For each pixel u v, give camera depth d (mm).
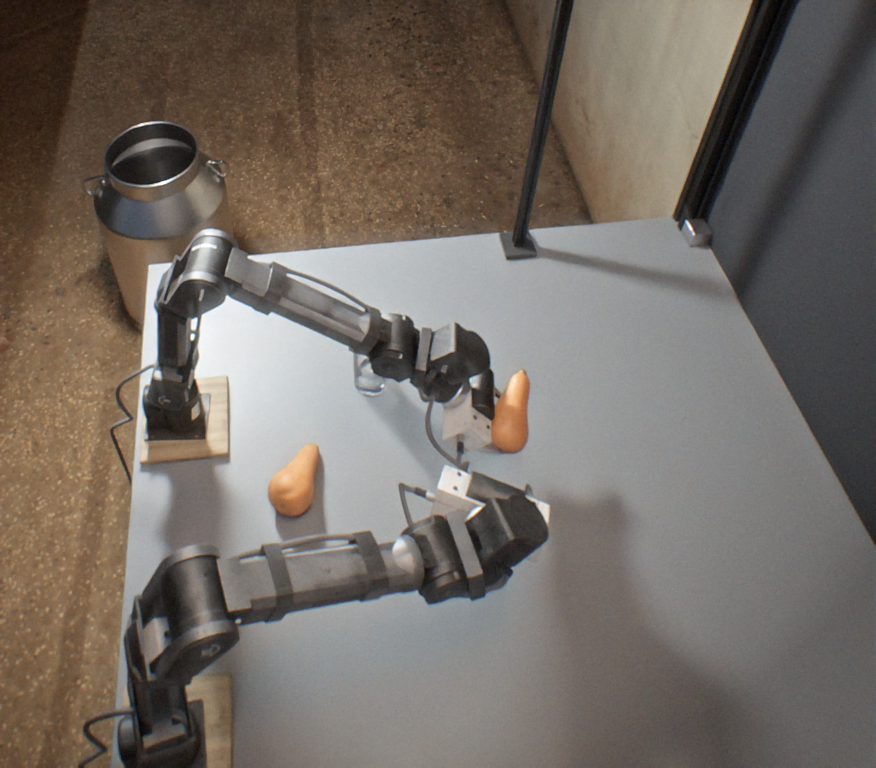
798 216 1319
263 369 1441
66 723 1714
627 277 1563
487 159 2883
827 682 1081
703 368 1419
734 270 1525
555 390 1397
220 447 1324
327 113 3086
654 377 1409
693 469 1292
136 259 2125
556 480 1285
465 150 2922
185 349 1198
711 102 1852
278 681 1099
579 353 1447
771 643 1115
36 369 2326
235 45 3412
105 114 3117
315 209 2737
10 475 2104
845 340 1231
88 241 2663
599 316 1501
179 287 1056
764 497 1257
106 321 2437
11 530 2004
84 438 2171
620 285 1550
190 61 3341
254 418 1374
